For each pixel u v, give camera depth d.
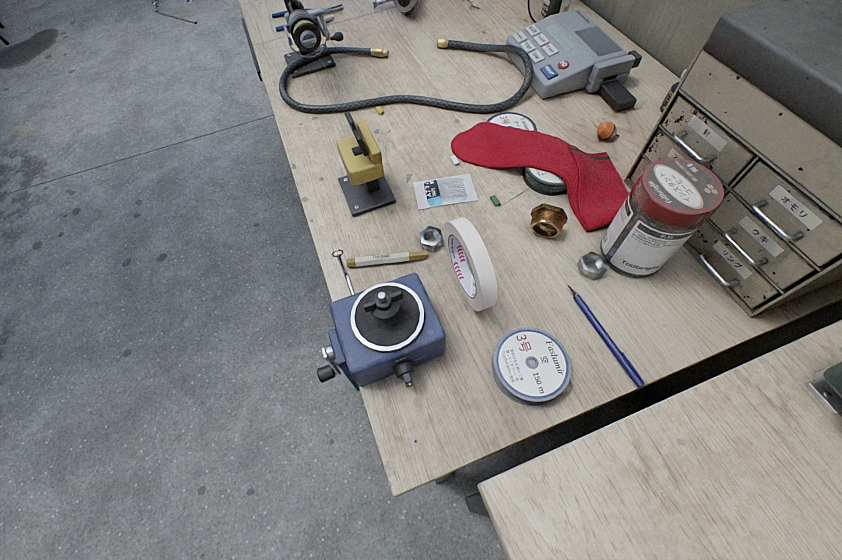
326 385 1.205
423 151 0.656
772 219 0.410
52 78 2.185
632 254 0.475
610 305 0.494
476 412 0.439
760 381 0.380
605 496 0.340
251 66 2.115
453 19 0.859
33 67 2.258
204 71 2.120
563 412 0.433
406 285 0.458
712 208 0.397
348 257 0.557
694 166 0.426
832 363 0.384
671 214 0.403
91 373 1.276
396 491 0.405
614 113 0.672
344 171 0.644
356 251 0.562
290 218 1.554
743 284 0.467
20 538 1.049
